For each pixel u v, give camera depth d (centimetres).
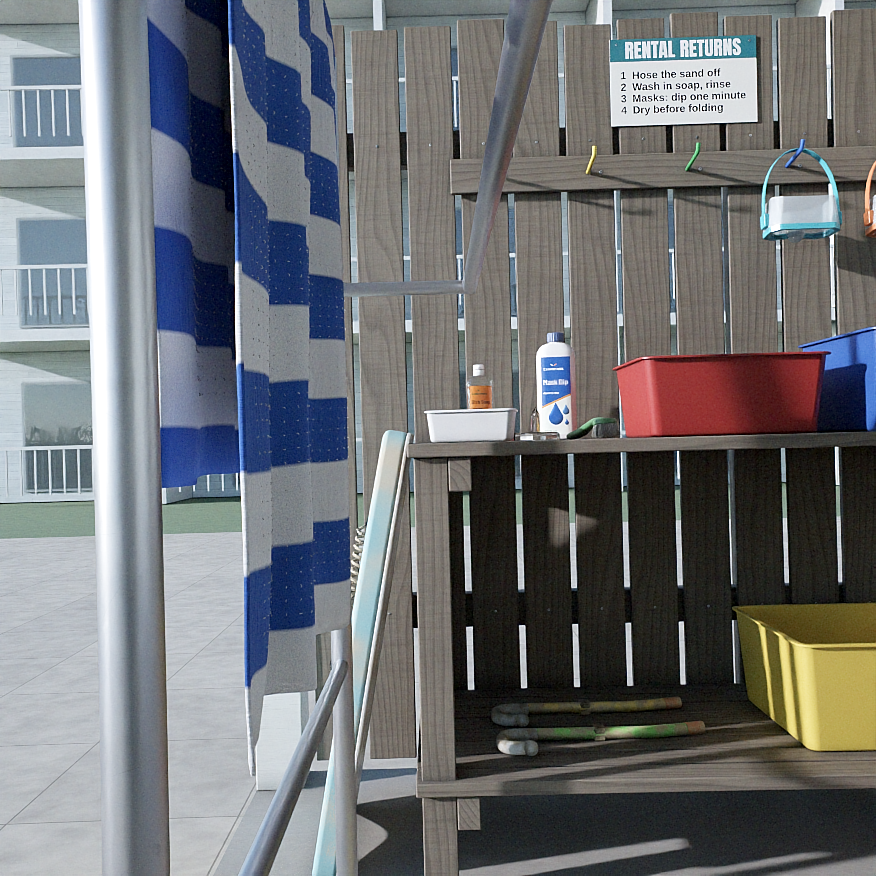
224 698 332.6
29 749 282.9
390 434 162.2
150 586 43.9
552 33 203.8
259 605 61.3
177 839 214.7
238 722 303.3
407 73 203.8
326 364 100.0
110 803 43.4
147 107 44.6
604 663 203.9
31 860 206.6
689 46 203.3
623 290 203.9
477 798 148.7
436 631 149.2
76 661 398.3
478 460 203.9
